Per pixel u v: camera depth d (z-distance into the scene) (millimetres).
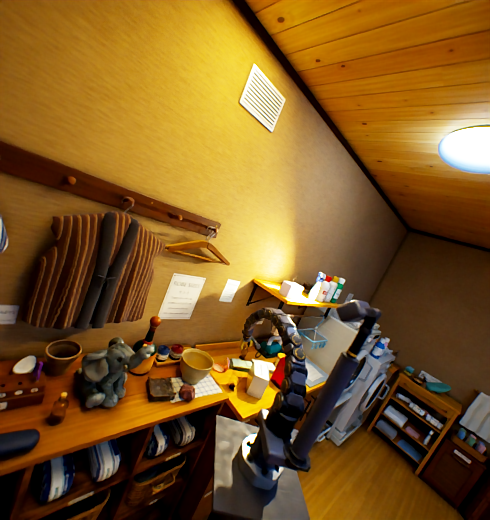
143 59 792
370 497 2012
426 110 1057
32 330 901
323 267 2121
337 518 1738
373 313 665
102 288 921
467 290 2672
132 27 745
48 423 736
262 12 918
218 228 1226
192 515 1266
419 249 3039
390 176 1856
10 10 595
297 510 790
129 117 829
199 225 1150
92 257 849
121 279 946
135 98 819
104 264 874
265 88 1090
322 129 1437
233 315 1605
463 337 2632
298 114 1281
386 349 2639
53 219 761
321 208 1750
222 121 1039
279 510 768
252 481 807
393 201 2382
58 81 693
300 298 1572
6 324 843
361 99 1158
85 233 810
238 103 1051
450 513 2187
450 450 2329
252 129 1145
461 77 844
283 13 886
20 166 699
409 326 2979
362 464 2321
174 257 1154
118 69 763
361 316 661
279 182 1389
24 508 745
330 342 1985
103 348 1110
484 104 910
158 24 780
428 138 1235
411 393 2608
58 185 769
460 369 2607
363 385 2359
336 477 2064
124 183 899
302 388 831
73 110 736
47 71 672
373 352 2379
